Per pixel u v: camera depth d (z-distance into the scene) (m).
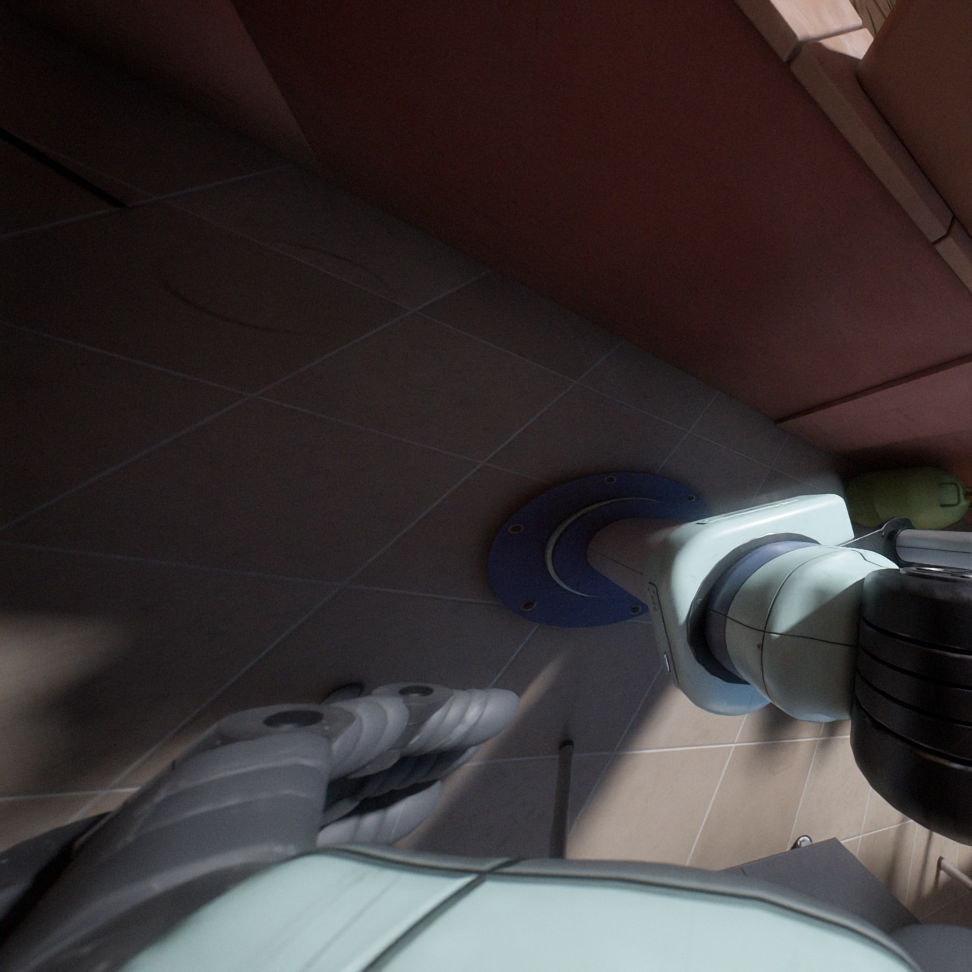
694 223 0.624
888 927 0.777
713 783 0.919
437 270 0.806
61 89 0.561
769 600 0.239
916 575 0.200
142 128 0.600
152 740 0.489
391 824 0.074
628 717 0.837
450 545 0.717
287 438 0.620
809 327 0.810
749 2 0.355
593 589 0.744
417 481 0.708
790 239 0.611
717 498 1.115
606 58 0.436
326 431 0.650
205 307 0.599
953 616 0.160
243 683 0.541
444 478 0.734
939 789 0.136
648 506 0.853
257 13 0.475
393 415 0.709
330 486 0.638
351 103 0.561
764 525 0.343
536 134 0.541
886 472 1.334
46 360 0.504
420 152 0.615
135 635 0.499
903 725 0.152
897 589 0.180
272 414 0.616
